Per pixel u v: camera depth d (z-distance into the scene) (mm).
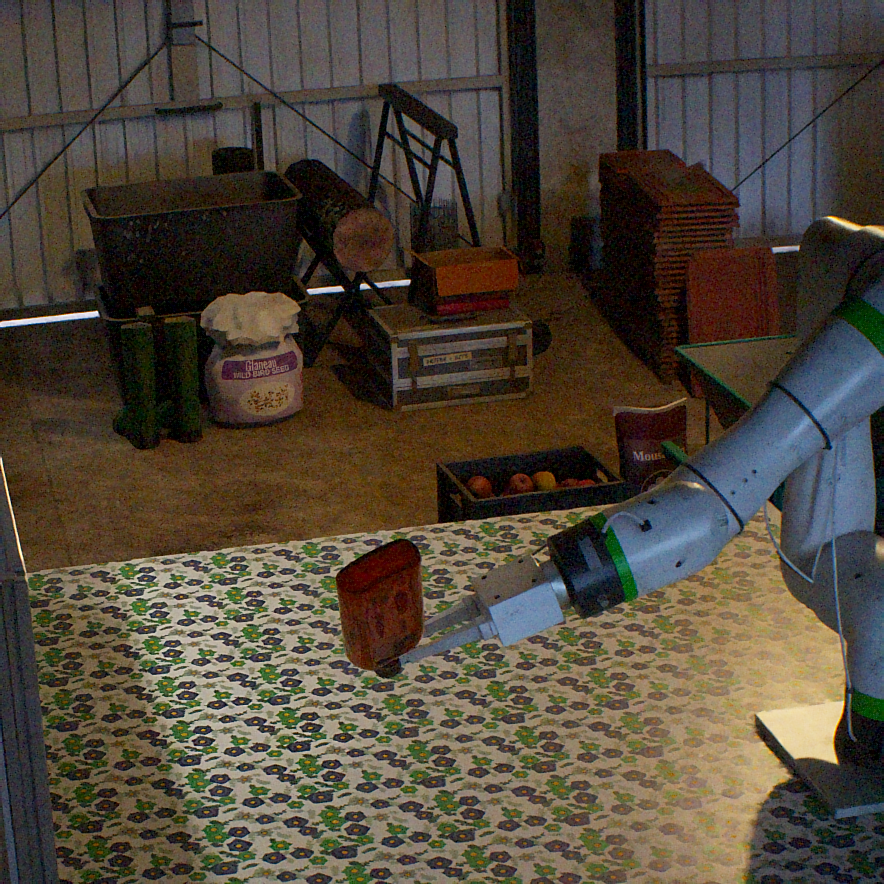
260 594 3497
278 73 7927
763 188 8336
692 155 8260
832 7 8109
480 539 3642
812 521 2883
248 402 6827
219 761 2999
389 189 8150
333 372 7336
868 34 8146
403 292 8148
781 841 2699
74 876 2747
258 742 3041
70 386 7384
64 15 7741
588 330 7595
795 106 8238
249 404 6830
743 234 8409
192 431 6780
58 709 3174
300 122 8008
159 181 7257
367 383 7210
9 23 7724
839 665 3130
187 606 3474
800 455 2613
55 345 7821
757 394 5222
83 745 3068
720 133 8241
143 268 6947
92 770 2999
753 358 5244
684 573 2496
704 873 2646
